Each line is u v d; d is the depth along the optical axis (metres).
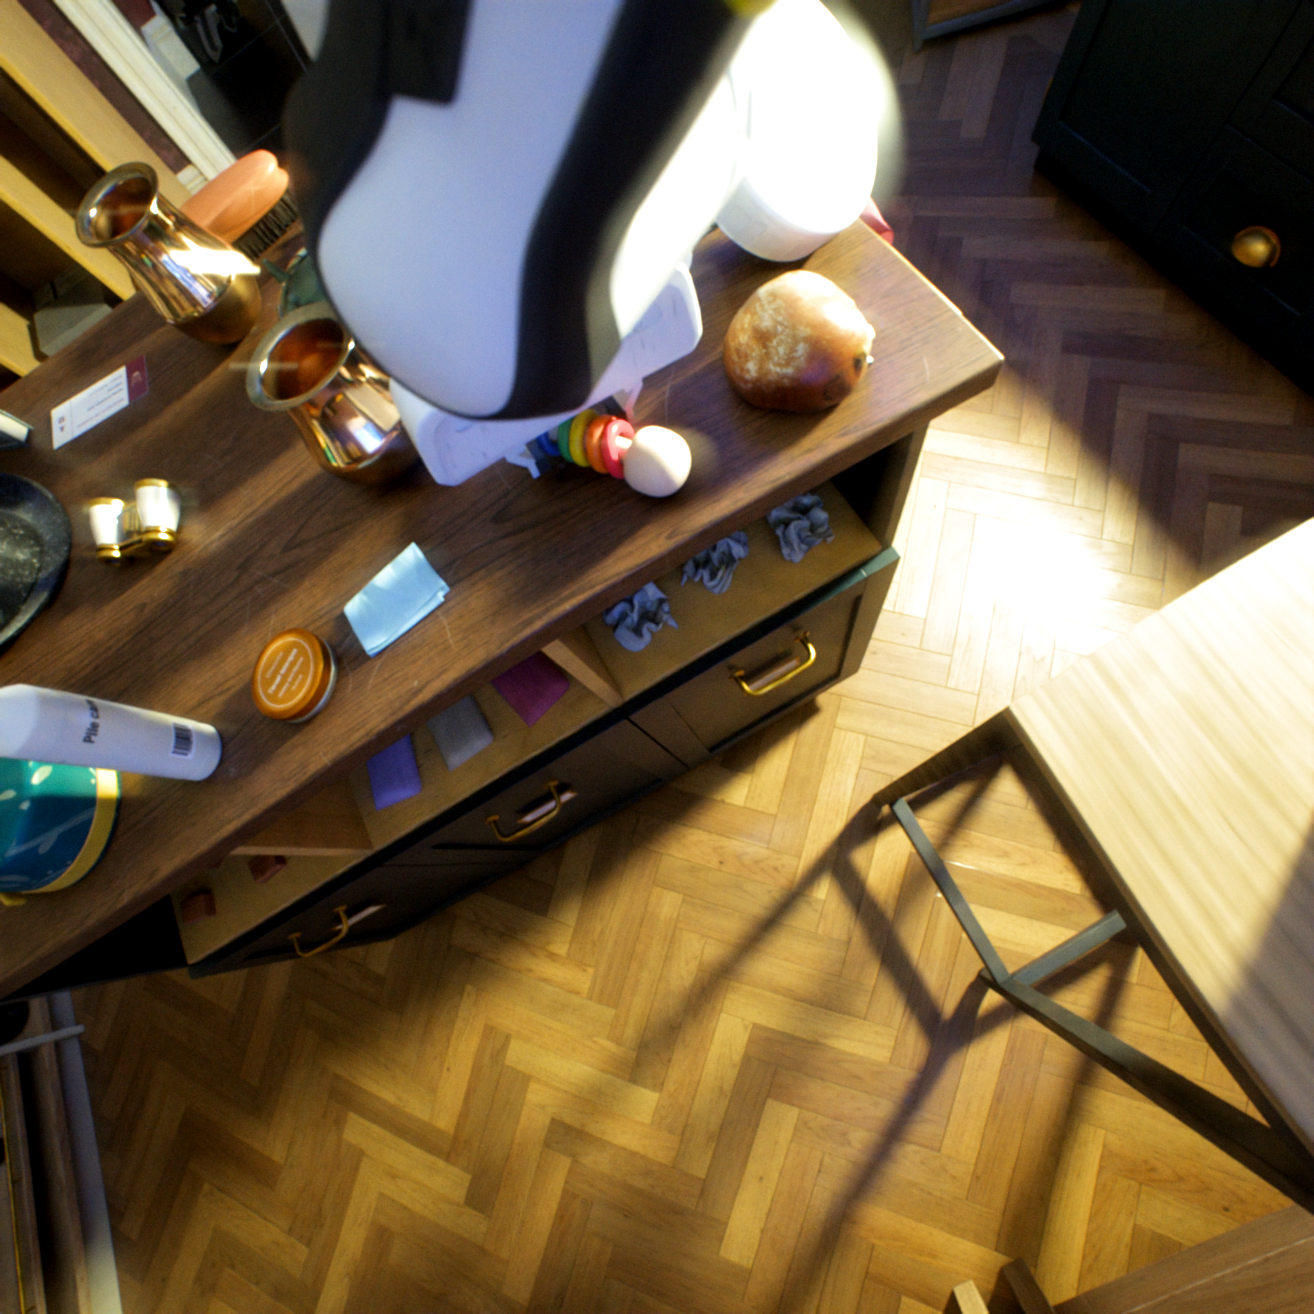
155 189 0.447
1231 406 1.180
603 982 1.240
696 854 1.252
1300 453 1.132
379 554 0.461
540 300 0.130
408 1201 1.231
